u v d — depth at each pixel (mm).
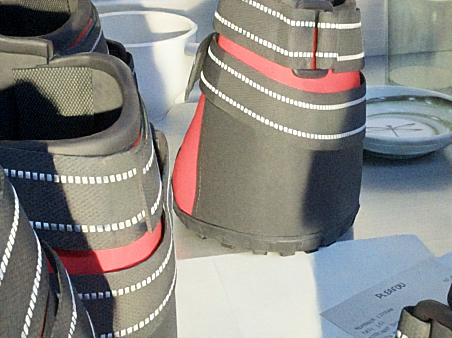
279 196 371
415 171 479
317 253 394
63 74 256
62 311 175
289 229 379
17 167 223
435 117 527
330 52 345
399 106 543
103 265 239
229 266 383
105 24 577
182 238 409
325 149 366
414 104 541
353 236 409
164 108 543
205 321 343
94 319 240
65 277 190
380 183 464
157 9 634
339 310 349
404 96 545
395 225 419
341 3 393
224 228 389
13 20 370
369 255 391
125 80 247
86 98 262
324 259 388
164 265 252
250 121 357
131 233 238
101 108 267
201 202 391
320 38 343
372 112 540
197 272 379
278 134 356
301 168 365
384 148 474
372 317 343
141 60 508
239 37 348
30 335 156
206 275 376
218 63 359
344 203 390
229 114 364
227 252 396
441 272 375
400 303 352
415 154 494
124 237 237
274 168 365
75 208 229
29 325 156
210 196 386
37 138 271
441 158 495
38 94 260
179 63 525
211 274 377
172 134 535
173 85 528
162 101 531
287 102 349
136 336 249
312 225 381
